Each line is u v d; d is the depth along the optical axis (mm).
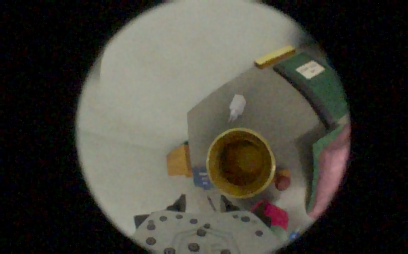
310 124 107
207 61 221
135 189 432
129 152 545
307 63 95
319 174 52
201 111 341
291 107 144
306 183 82
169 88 279
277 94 172
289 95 149
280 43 141
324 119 75
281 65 154
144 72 183
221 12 75
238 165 192
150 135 549
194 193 928
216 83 312
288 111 148
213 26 115
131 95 231
